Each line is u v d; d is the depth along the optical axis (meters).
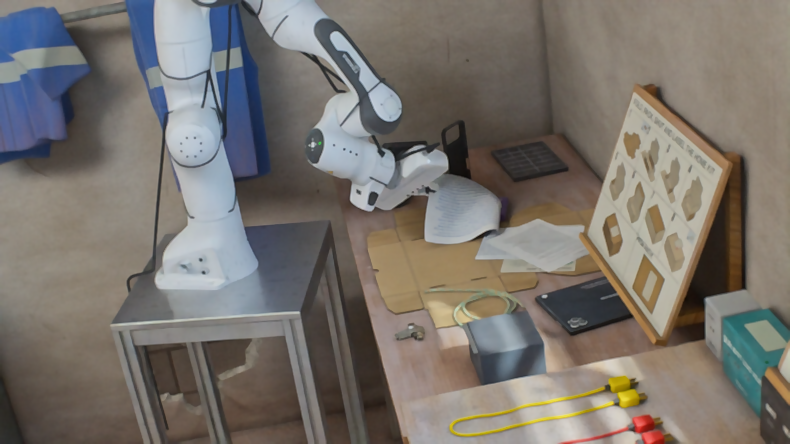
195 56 2.246
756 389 1.544
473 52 2.947
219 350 3.205
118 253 3.035
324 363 3.246
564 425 1.617
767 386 1.461
